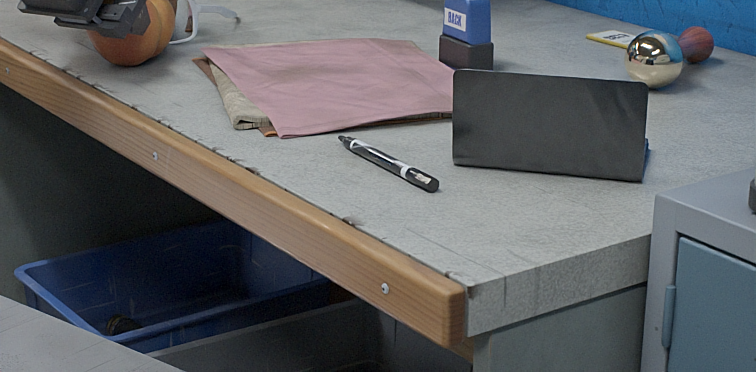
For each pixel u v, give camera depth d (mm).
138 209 1786
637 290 963
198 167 1099
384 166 1063
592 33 1487
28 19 1534
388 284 905
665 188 1031
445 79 1288
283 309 1629
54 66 1354
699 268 902
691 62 1375
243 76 1269
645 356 960
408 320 894
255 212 1035
